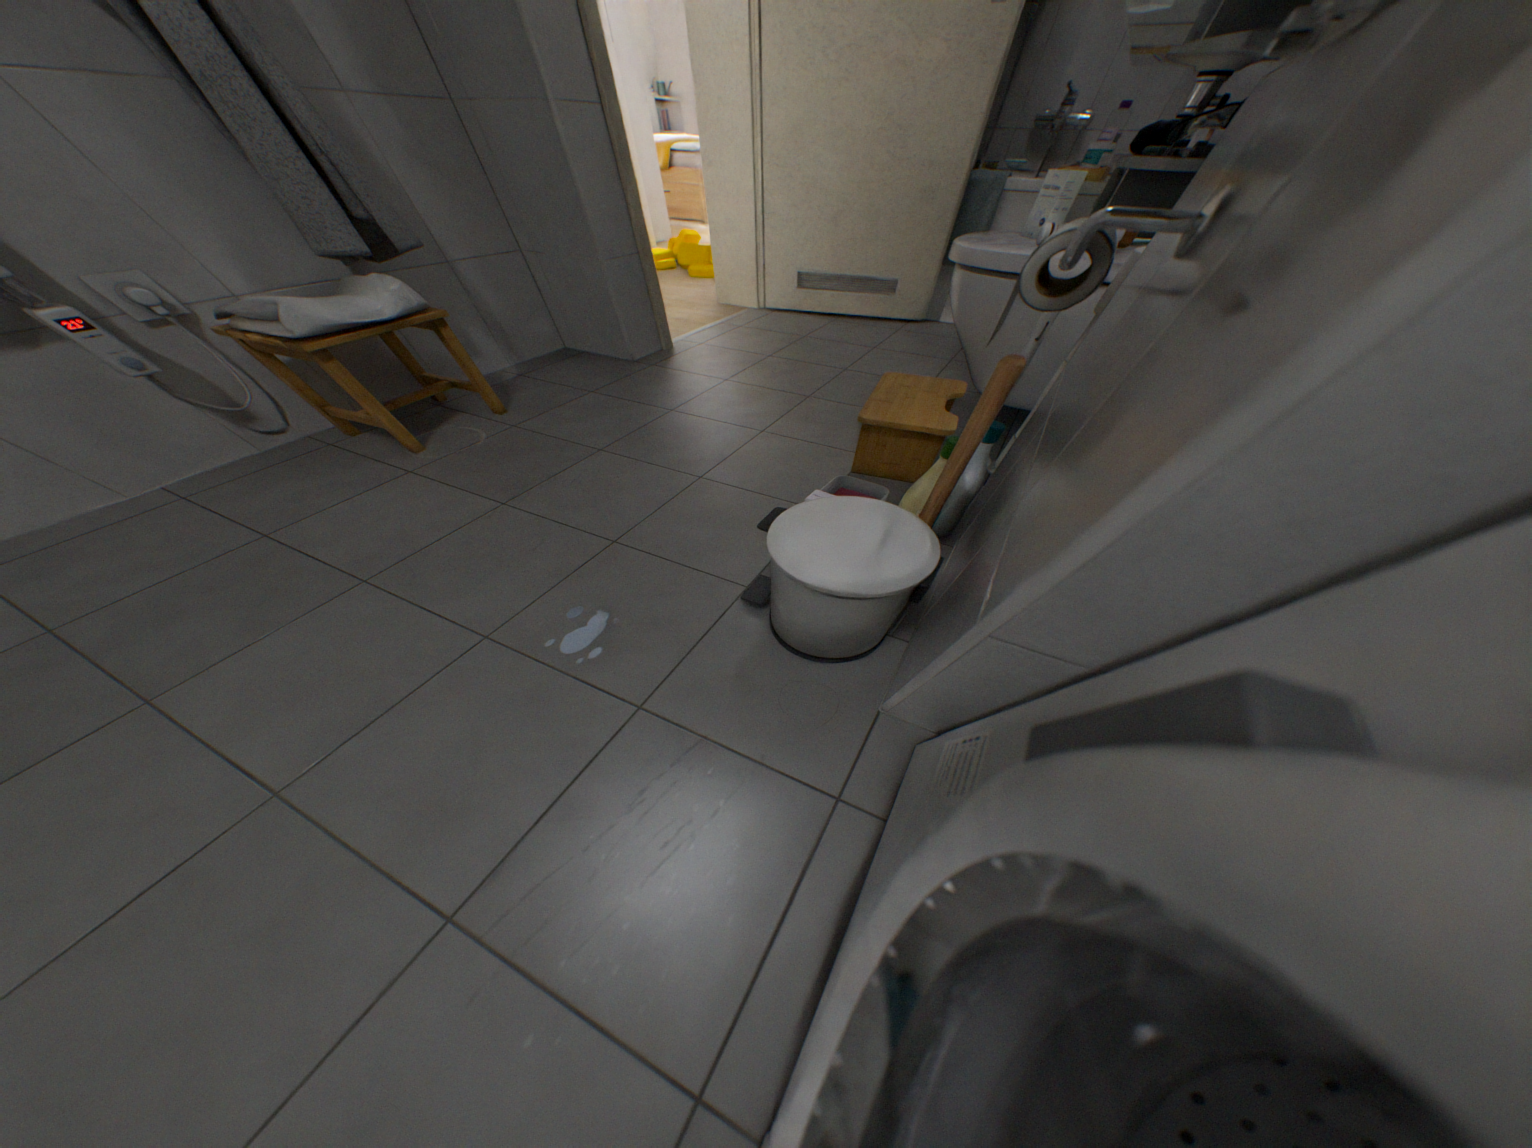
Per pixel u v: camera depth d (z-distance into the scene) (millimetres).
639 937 409
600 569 754
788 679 608
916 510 692
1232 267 208
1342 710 105
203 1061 350
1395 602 116
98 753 518
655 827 475
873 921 221
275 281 894
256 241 849
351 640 639
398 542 792
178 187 751
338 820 473
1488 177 91
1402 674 106
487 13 828
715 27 1252
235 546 775
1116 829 105
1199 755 101
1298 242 157
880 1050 188
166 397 848
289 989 380
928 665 411
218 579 719
